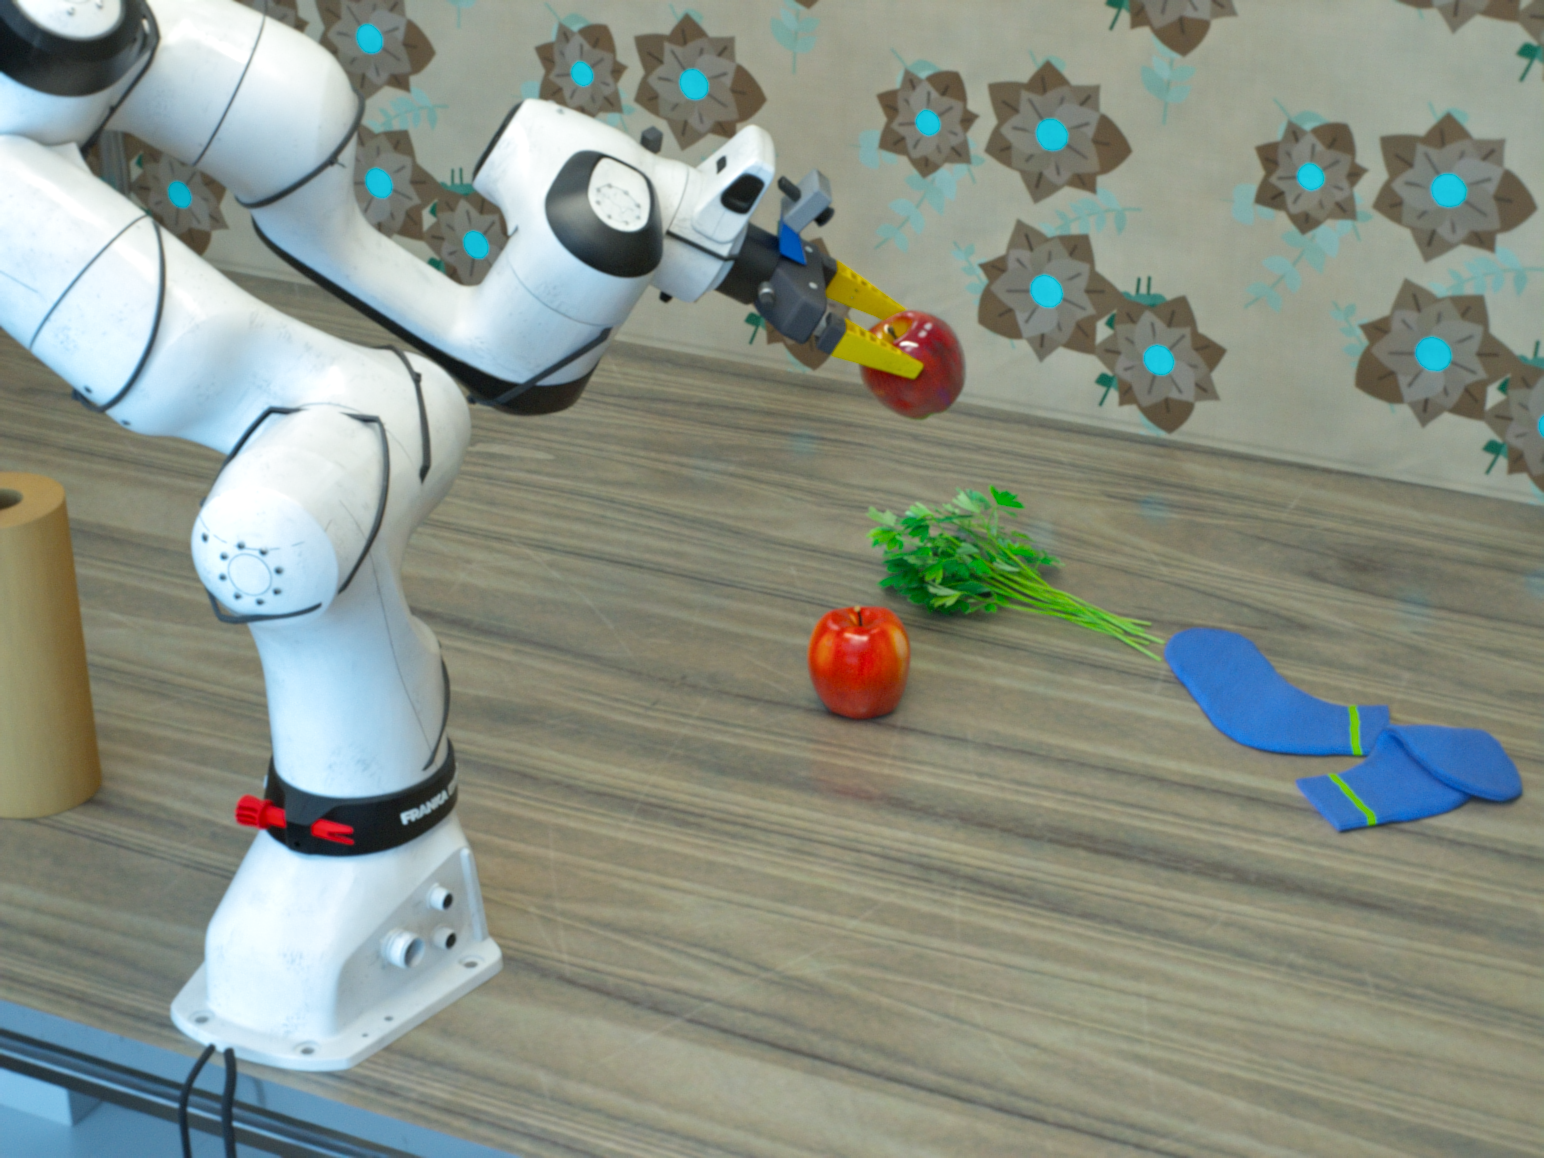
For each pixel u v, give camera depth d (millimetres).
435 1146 1973
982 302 2889
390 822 2054
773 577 2630
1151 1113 1969
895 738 2389
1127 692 2445
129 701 2463
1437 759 2307
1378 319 2721
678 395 2967
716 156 2298
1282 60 2665
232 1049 2023
